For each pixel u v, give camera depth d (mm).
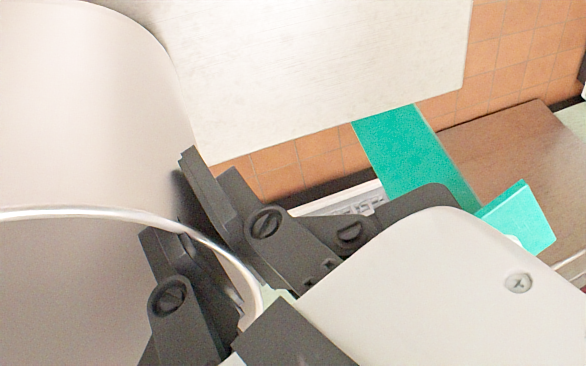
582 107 2072
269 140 254
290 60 230
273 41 217
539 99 2033
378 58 266
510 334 74
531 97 2028
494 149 1774
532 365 70
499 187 1622
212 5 185
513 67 1824
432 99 1671
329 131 1471
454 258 87
